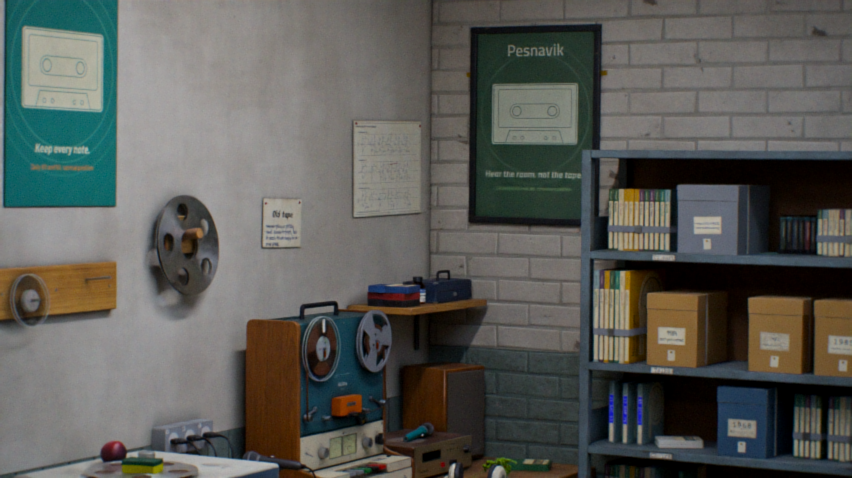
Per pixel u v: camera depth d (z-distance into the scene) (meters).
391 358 6.161
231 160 5.365
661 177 5.937
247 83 5.423
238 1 5.374
